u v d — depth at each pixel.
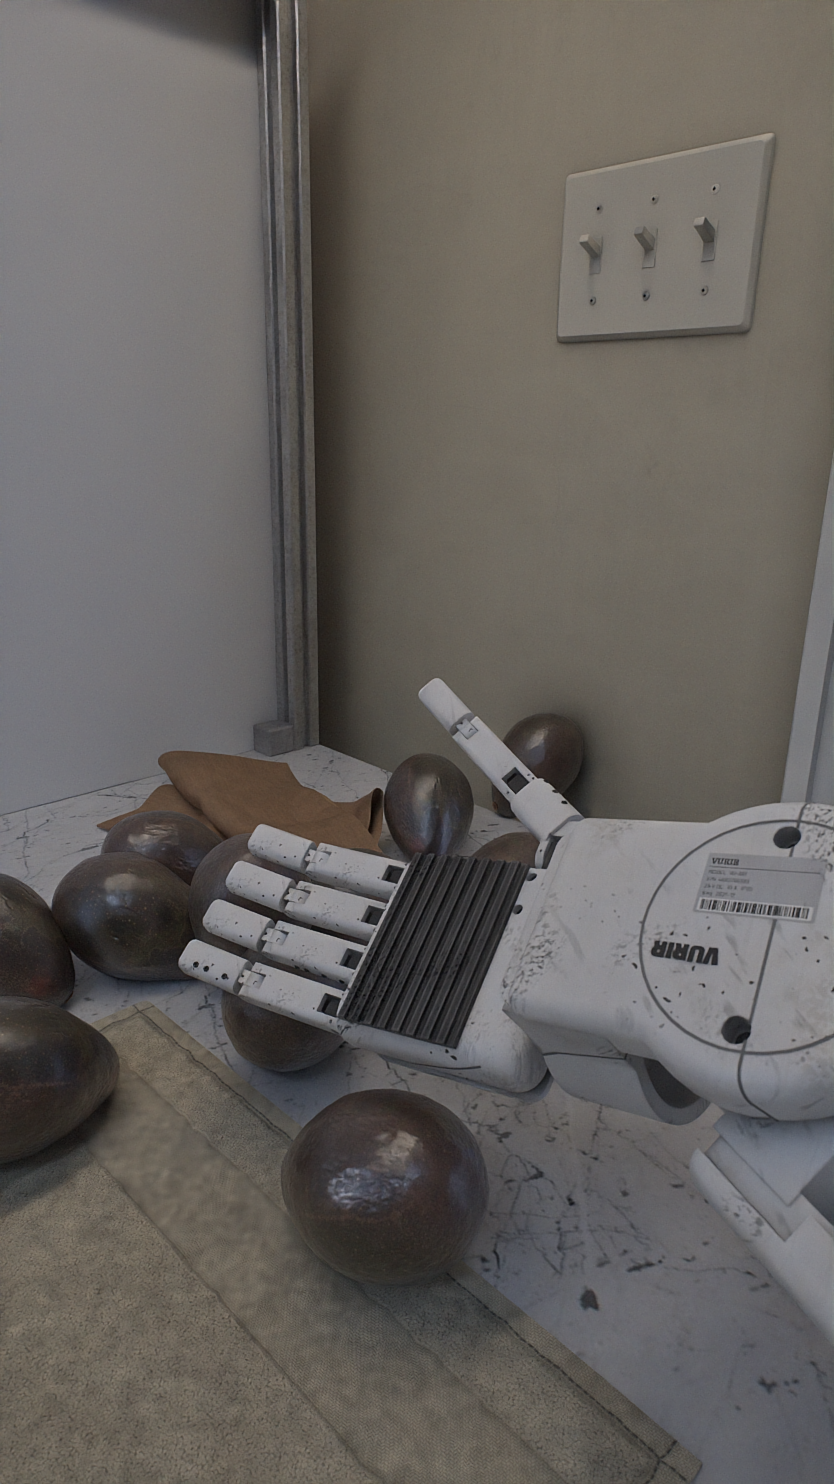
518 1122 0.441
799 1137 0.222
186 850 0.582
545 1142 0.429
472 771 0.908
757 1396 0.321
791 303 0.611
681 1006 0.235
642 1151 0.425
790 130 0.592
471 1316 0.343
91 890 0.519
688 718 0.727
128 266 0.734
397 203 0.831
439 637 0.903
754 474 0.651
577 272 0.711
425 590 0.904
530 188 0.733
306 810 0.753
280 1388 0.317
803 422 0.621
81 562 0.762
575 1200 0.398
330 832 0.697
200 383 0.798
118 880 0.522
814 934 0.228
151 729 0.842
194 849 0.585
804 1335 0.342
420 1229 0.314
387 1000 0.346
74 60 0.675
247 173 0.784
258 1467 0.294
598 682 0.780
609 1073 0.278
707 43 0.617
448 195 0.790
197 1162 0.411
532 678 0.831
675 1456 0.300
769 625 0.665
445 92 0.772
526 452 0.786
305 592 0.895
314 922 0.408
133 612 0.804
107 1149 0.417
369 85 0.827
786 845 0.256
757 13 0.593
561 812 0.368
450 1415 0.310
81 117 0.686
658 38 0.639
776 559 0.652
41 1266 0.360
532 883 0.346
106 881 0.521
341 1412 0.310
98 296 0.723
